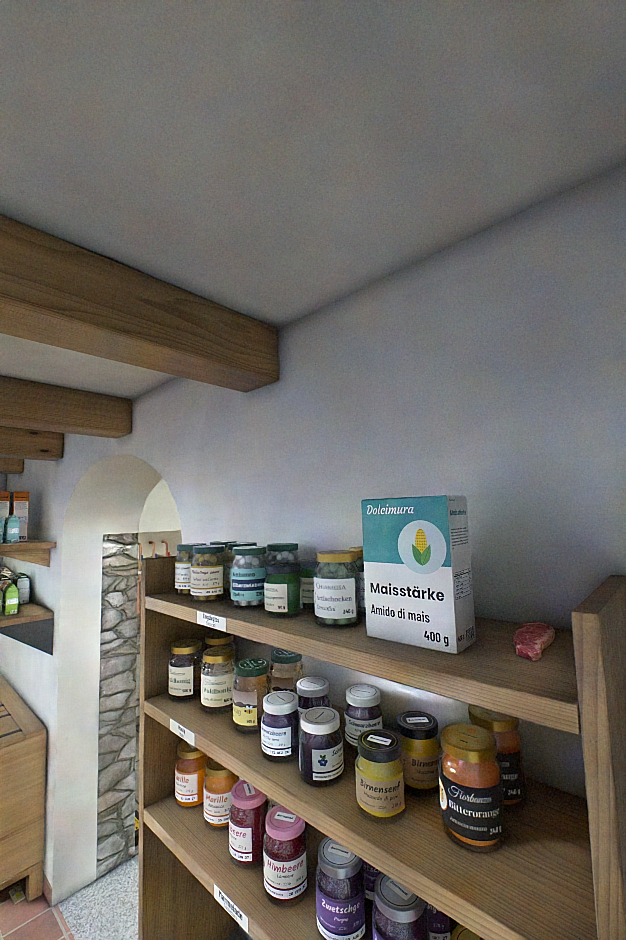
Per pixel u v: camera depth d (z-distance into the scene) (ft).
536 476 1.999
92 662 7.022
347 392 2.846
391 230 2.236
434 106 1.545
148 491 7.543
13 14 1.212
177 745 3.032
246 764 2.105
